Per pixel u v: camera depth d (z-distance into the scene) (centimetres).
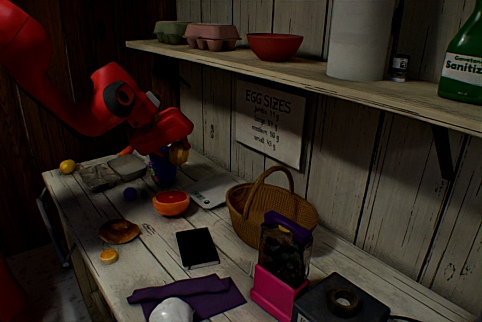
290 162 99.4
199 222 95.9
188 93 141.5
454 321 64.6
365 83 58.1
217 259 80.1
